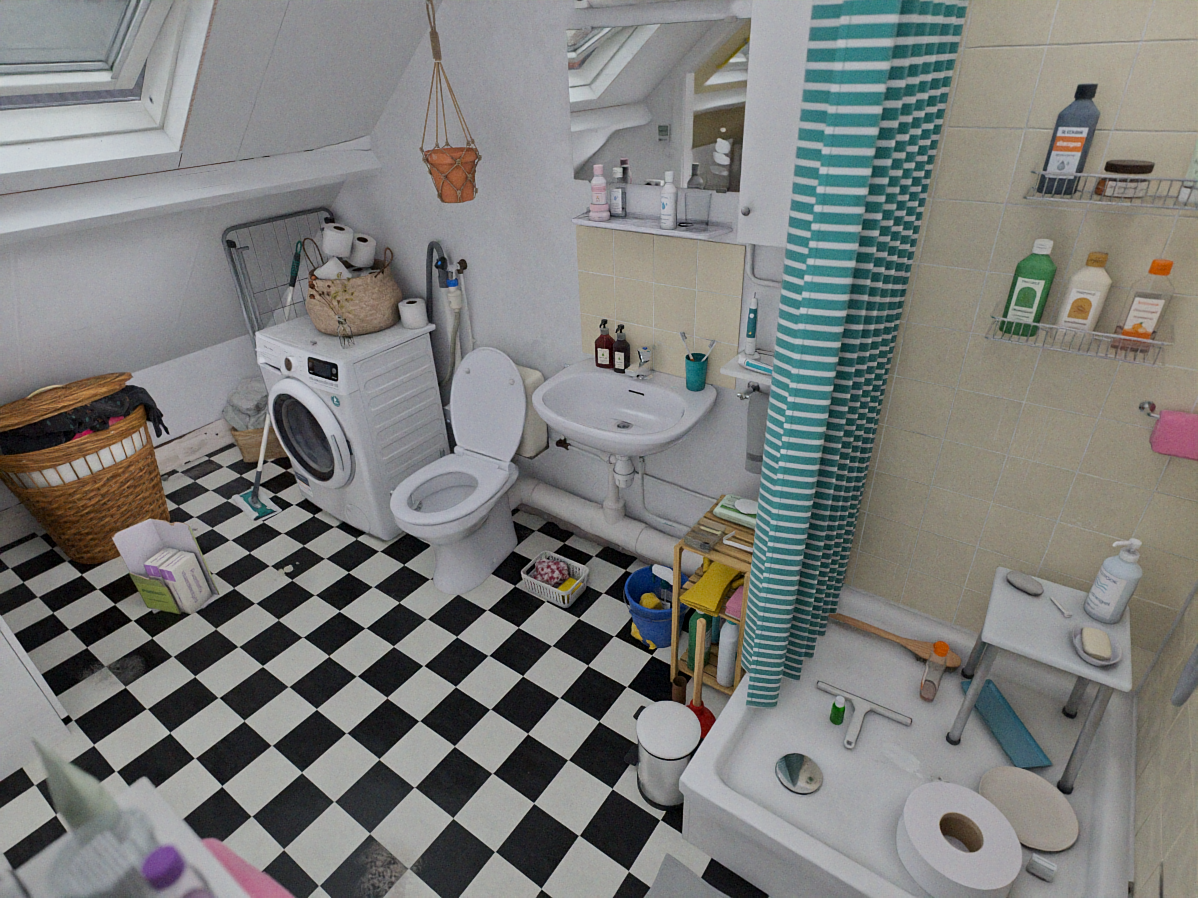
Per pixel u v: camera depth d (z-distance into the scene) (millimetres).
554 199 2175
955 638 1945
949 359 1665
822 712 1797
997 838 1413
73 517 2643
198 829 1802
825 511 1521
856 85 1026
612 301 2208
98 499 2667
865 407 1558
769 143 1554
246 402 3361
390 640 2365
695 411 1980
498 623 2416
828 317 1207
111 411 2564
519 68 2037
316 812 1831
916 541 1939
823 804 1580
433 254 2635
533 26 1948
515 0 1945
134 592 2634
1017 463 1678
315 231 3006
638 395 2180
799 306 1288
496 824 1783
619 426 2187
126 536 2421
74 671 2296
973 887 1333
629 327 2214
